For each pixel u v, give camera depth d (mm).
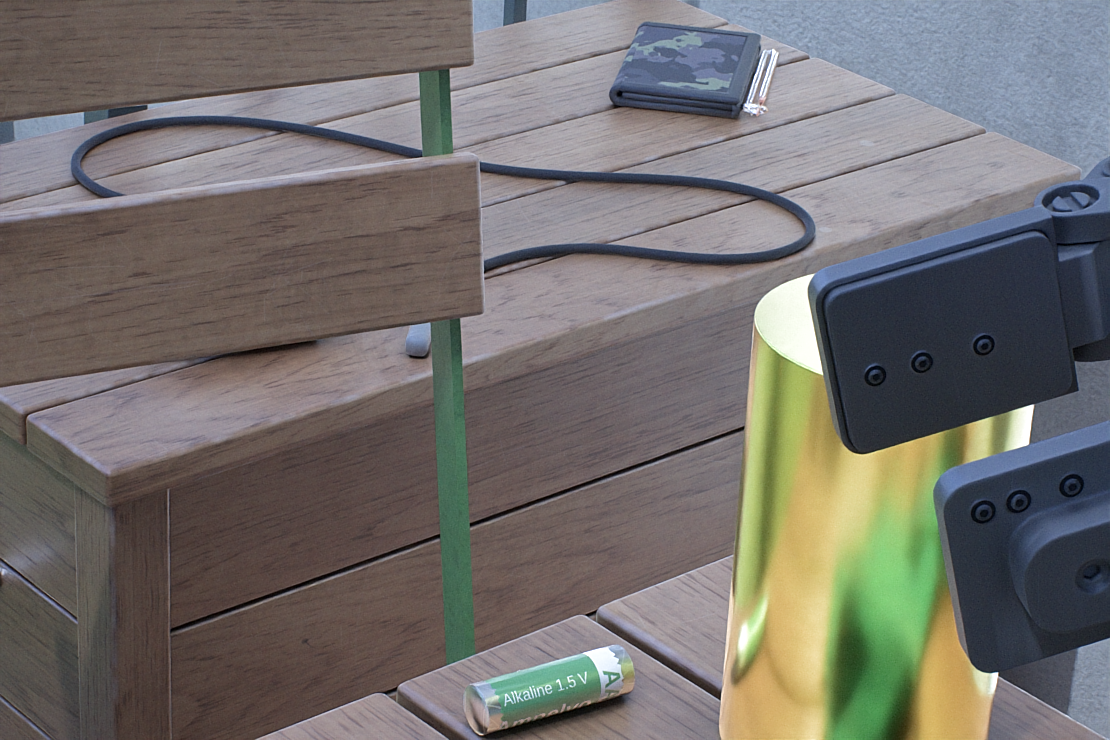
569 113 1894
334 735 838
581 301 1641
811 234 1727
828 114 1915
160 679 1524
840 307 477
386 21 1260
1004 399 490
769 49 2019
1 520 1565
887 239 1755
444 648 1659
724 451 1752
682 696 865
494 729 837
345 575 1589
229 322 1261
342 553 1581
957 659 802
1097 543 419
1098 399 2057
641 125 1882
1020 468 419
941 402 488
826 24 2170
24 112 1203
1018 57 2036
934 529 780
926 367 484
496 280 1661
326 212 1268
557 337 1606
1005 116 2058
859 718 803
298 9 1242
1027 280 481
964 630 430
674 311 1658
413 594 1627
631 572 1737
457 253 1298
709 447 1742
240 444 1488
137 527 1478
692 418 1723
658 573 1753
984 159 1859
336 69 1256
